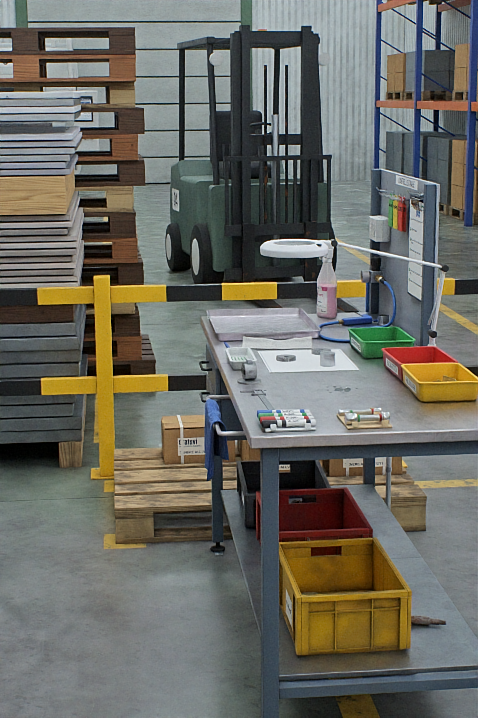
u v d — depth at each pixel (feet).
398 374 11.277
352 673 10.181
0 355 18.073
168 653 12.313
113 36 22.136
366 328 12.846
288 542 11.556
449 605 11.478
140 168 22.974
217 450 11.232
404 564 12.485
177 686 11.624
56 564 14.676
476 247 44.477
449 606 11.455
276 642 9.904
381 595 10.379
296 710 11.154
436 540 15.367
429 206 11.970
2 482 17.812
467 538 15.428
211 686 11.619
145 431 20.457
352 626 10.446
